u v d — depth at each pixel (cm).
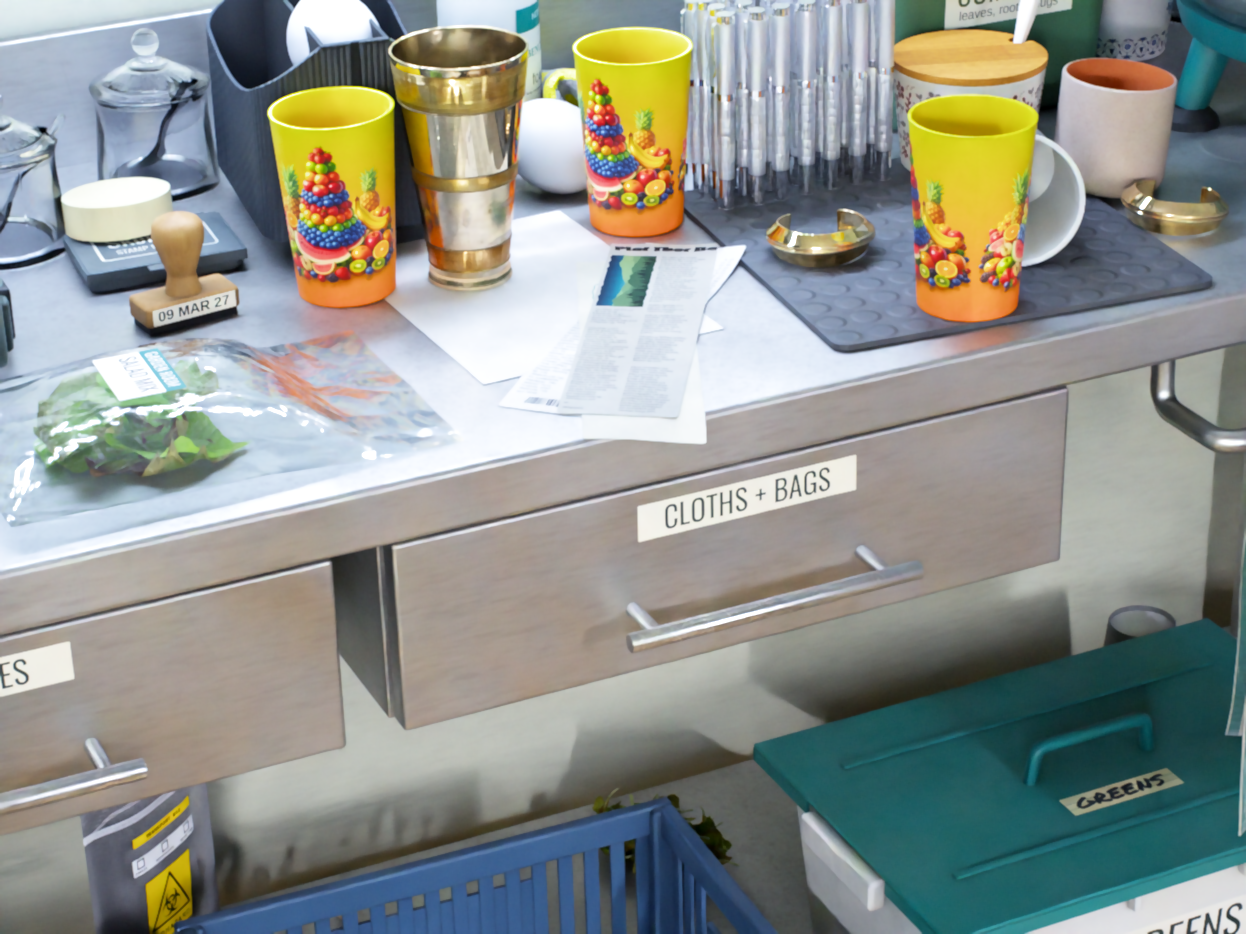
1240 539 271.1
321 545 161.9
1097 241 191.1
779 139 196.8
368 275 184.5
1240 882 217.2
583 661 174.2
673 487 171.8
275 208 189.0
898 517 180.3
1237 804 218.1
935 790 220.9
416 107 180.7
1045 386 180.2
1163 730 227.9
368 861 249.9
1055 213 191.3
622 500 170.6
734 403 170.8
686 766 261.2
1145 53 225.5
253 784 241.5
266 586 162.3
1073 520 269.6
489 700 172.3
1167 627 252.7
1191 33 210.3
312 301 185.7
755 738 263.4
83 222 191.1
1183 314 182.7
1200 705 231.2
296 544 161.1
